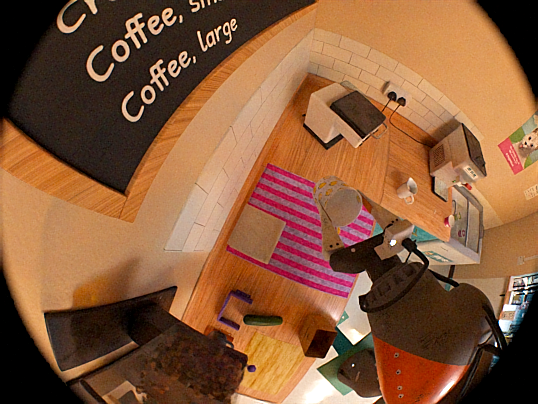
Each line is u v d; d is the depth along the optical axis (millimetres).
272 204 709
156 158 187
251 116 460
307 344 441
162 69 136
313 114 684
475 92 325
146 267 260
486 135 424
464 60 255
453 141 562
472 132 501
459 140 510
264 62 379
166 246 305
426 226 678
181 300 471
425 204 712
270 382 475
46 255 58
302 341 492
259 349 536
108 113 103
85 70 55
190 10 109
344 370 473
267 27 269
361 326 1278
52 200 69
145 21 76
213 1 122
